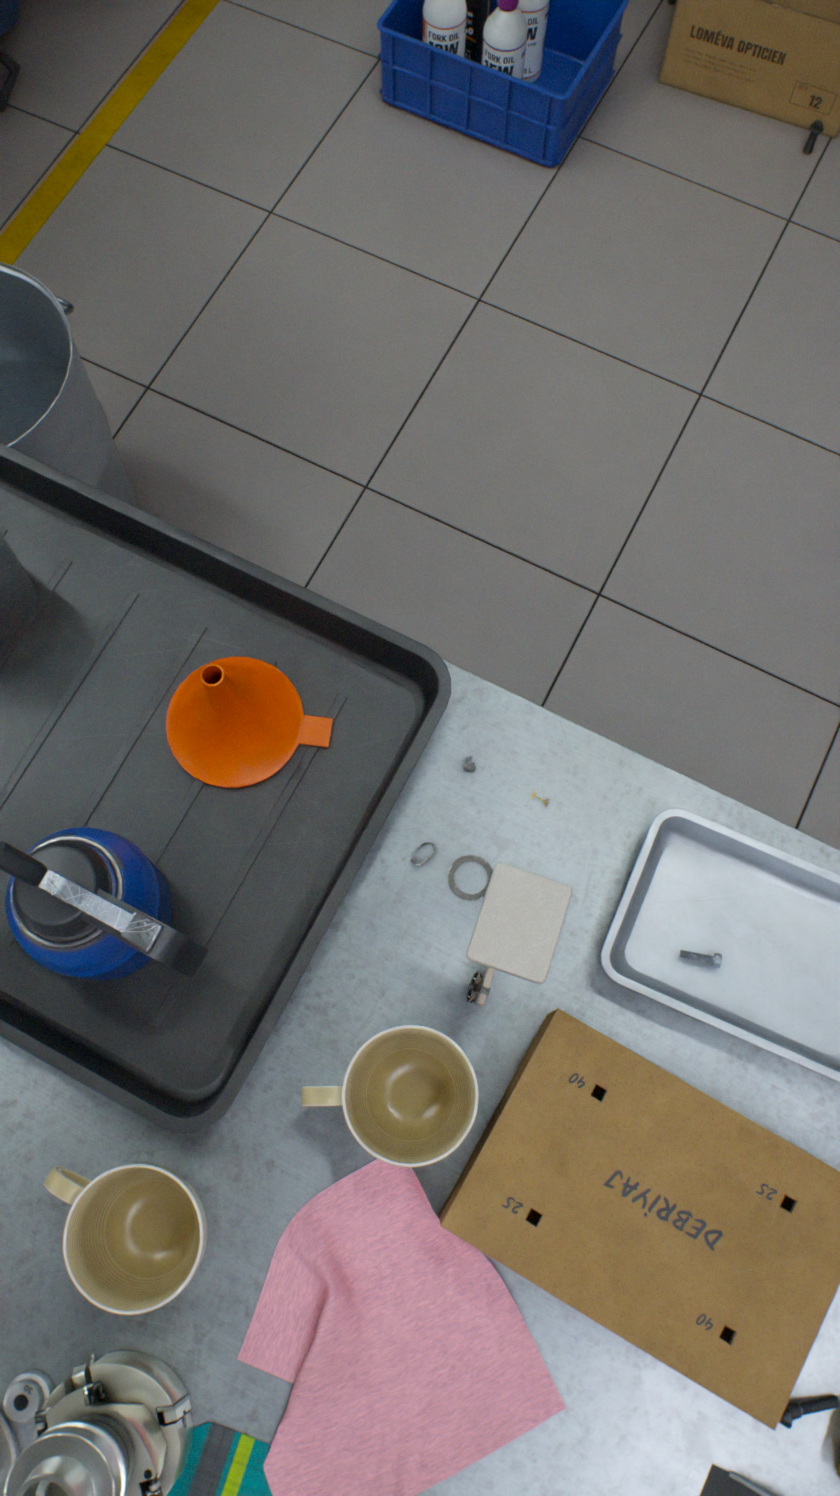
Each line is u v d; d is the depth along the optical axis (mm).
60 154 2154
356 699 871
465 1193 710
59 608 894
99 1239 734
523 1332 738
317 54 2231
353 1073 745
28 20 2261
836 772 1774
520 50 2021
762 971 811
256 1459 714
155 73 2215
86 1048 787
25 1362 732
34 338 1659
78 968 732
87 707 868
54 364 1708
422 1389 727
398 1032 750
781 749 1786
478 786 854
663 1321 687
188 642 884
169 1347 736
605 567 1882
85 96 2197
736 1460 716
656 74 2218
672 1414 724
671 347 2017
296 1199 764
